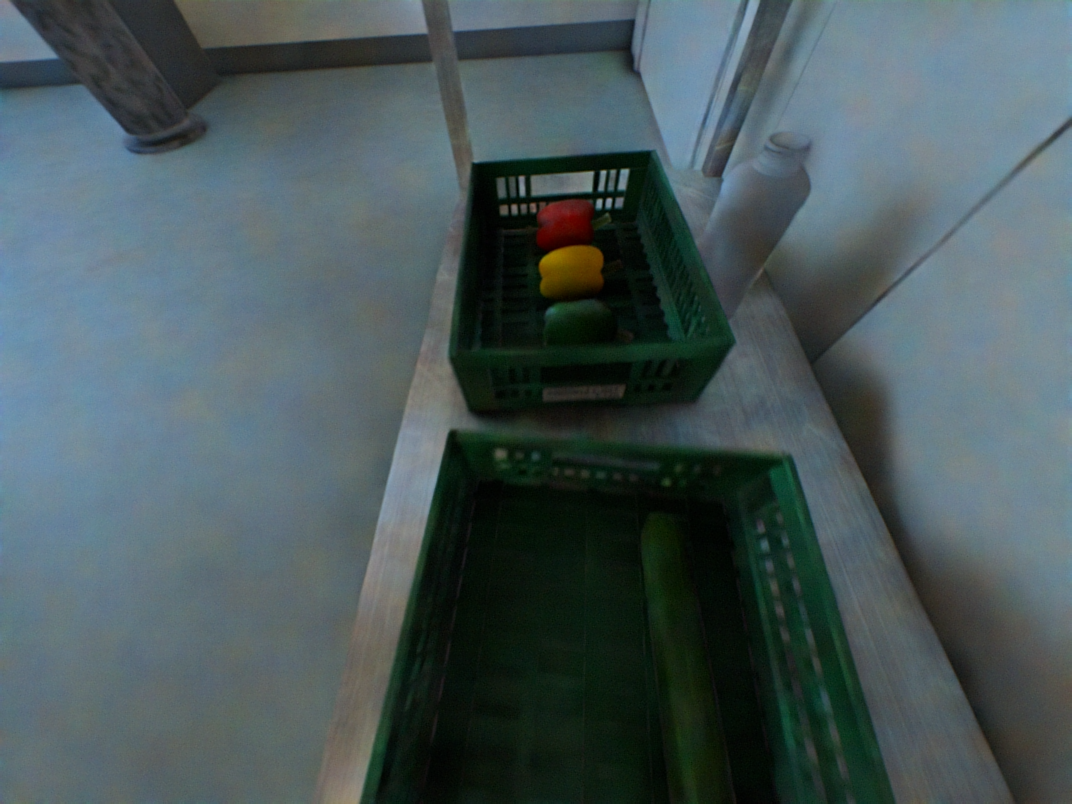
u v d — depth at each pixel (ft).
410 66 5.575
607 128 4.154
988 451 1.006
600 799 0.896
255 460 2.186
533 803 0.899
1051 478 0.880
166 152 4.477
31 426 2.412
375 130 4.469
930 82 1.162
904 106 1.246
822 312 1.617
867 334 1.389
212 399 2.445
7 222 3.812
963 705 0.960
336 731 1.005
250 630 1.717
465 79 5.172
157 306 2.975
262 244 3.347
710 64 2.759
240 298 2.969
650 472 1.131
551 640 1.073
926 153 1.173
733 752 0.912
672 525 1.057
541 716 0.984
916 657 1.018
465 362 1.204
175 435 2.311
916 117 1.206
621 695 0.982
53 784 1.470
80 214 3.813
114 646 1.714
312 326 2.753
